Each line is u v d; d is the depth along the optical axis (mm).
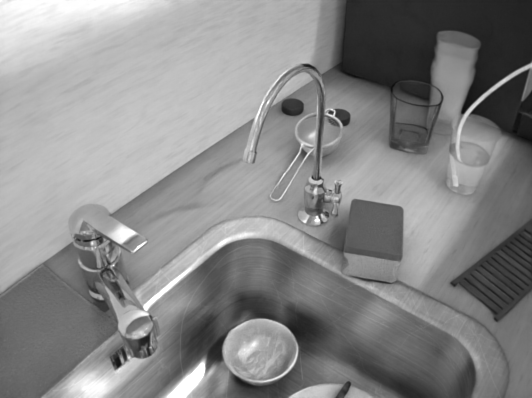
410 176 738
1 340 504
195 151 768
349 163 760
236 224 653
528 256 613
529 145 811
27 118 508
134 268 597
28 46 474
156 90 651
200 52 689
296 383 651
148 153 687
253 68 803
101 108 588
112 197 662
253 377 645
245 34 751
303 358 677
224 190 709
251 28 757
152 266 600
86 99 564
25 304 544
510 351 506
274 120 850
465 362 517
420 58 860
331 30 951
